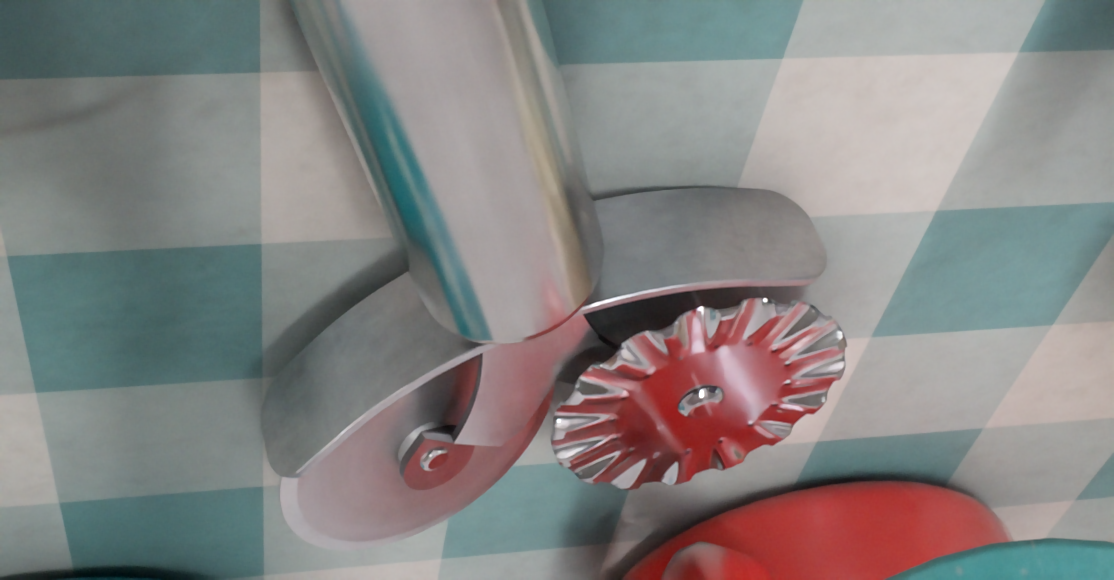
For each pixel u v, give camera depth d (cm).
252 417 24.5
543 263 18.6
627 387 22.7
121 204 20.0
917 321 25.6
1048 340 26.8
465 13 15.1
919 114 21.3
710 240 21.0
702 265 20.7
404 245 18.6
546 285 18.9
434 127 16.2
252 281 21.8
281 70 18.6
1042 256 24.7
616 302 20.3
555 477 27.7
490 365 21.8
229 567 28.3
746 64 19.9
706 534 29.0
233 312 22.3
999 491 31.2
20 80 18.1
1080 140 22.4
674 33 19.3
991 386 27.7
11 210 19.8
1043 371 27.6
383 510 24.4
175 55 18.2
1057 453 30.3
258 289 21.9
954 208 23.2
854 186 22.4
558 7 18.6
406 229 18.1
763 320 22.2
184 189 20.0
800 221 21.9
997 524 30.2
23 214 19.9
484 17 15.3
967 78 20.9
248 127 19.3
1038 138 22.2
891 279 24.5
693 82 20.0
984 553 8.0
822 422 27.7
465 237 17.8
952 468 30.0
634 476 24.7
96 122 18.8
